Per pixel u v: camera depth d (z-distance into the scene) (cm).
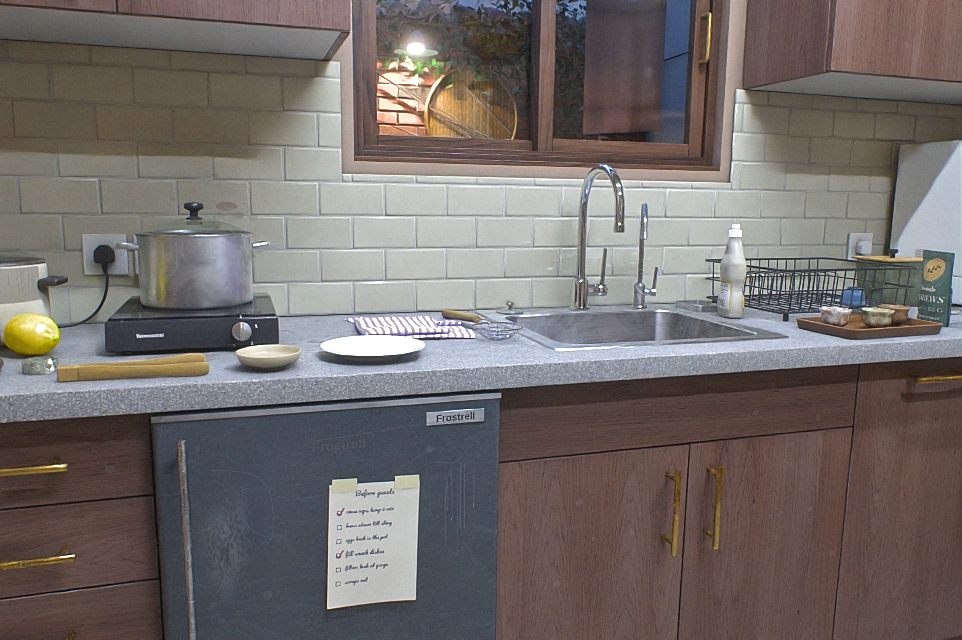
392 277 180.3
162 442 111.0
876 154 219.3
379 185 175.9
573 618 143.3
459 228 183.6
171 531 113.4
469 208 183.5
